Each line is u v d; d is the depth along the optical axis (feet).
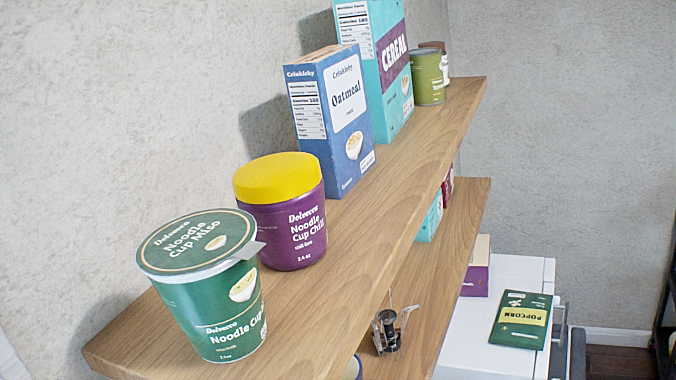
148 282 1.634
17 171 1.158
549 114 6.116
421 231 3.247
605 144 5.951
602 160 6.063
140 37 1.549
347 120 2.037
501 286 3.849
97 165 1.419
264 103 2.284
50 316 1.255
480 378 3.105
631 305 6.790
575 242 6.763
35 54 1.183
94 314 1.409
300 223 1.501
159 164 1.675
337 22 2.349
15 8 1.104
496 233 7.267
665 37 5.016
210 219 1.255
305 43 2.624
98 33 1.383
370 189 2.082
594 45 5.463
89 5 1.338
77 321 1.346
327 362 1.176
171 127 1.722
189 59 1.788
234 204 2.099
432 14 5.279
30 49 1.166
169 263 1.071
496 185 6.912
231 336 1.167
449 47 6.144
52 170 1.265
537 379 2.906
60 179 1.293
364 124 2.195
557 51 5.703
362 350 2.418
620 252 6.510
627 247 6.427
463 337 3.393
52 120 1.256
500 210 7.064
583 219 6.552
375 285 1.452
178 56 1.731
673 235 6.029
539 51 5.804
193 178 1.847
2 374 1.051
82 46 1.332
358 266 1.557
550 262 4.019
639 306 6.735
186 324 1.140
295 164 1.549
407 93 2.890
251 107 2.188
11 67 1.117
